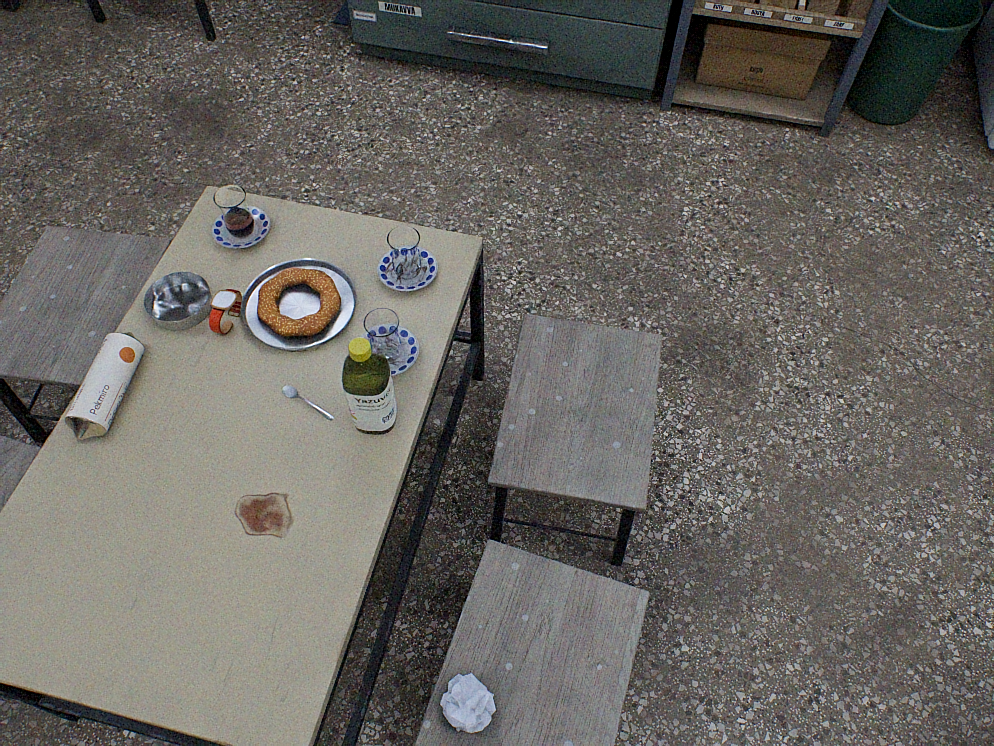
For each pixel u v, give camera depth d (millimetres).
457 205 2193
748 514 1696
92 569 1138
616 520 1686
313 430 1266
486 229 2144
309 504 1196
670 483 1735
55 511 1186
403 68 2523
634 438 1455
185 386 1309
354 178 2248
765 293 2030
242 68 2516
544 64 2373
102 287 1640
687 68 2455
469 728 1146
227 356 1343
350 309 1396
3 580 1128
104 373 1251
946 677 1516
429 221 2159
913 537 1671
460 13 2302
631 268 2072
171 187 2222
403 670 1515
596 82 2440
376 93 2454
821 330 1967
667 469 1753
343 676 1508
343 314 1389
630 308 2000
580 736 1178
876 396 1862
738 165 2290
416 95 2450
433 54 2462
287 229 1504
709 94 2387
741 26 2235
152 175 2247
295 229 1504
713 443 1790
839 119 2405
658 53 2256
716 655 1535
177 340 1360
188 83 2473
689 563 1636
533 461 1428
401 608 1580
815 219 2175
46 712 1469
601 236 2134
